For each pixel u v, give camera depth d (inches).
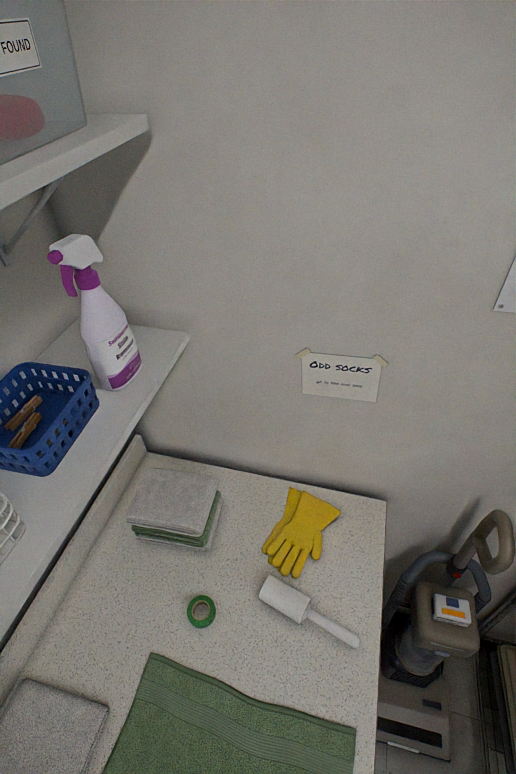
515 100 19.32
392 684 57.42
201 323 33.95
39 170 16.08
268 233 27.07
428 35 18.60
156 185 26.87
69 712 30.26
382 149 22.10
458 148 21.18
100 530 41.38
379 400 34.51
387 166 22.59
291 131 22.67
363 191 23.78
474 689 59.13
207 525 38.27
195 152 24.80
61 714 30.18
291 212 25.72
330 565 38.20
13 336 28.78
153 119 24.16
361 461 40.67
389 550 51.13
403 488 41.82
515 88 19.04
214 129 23.65
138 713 30.69
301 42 19.96
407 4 18.11
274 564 37.96
